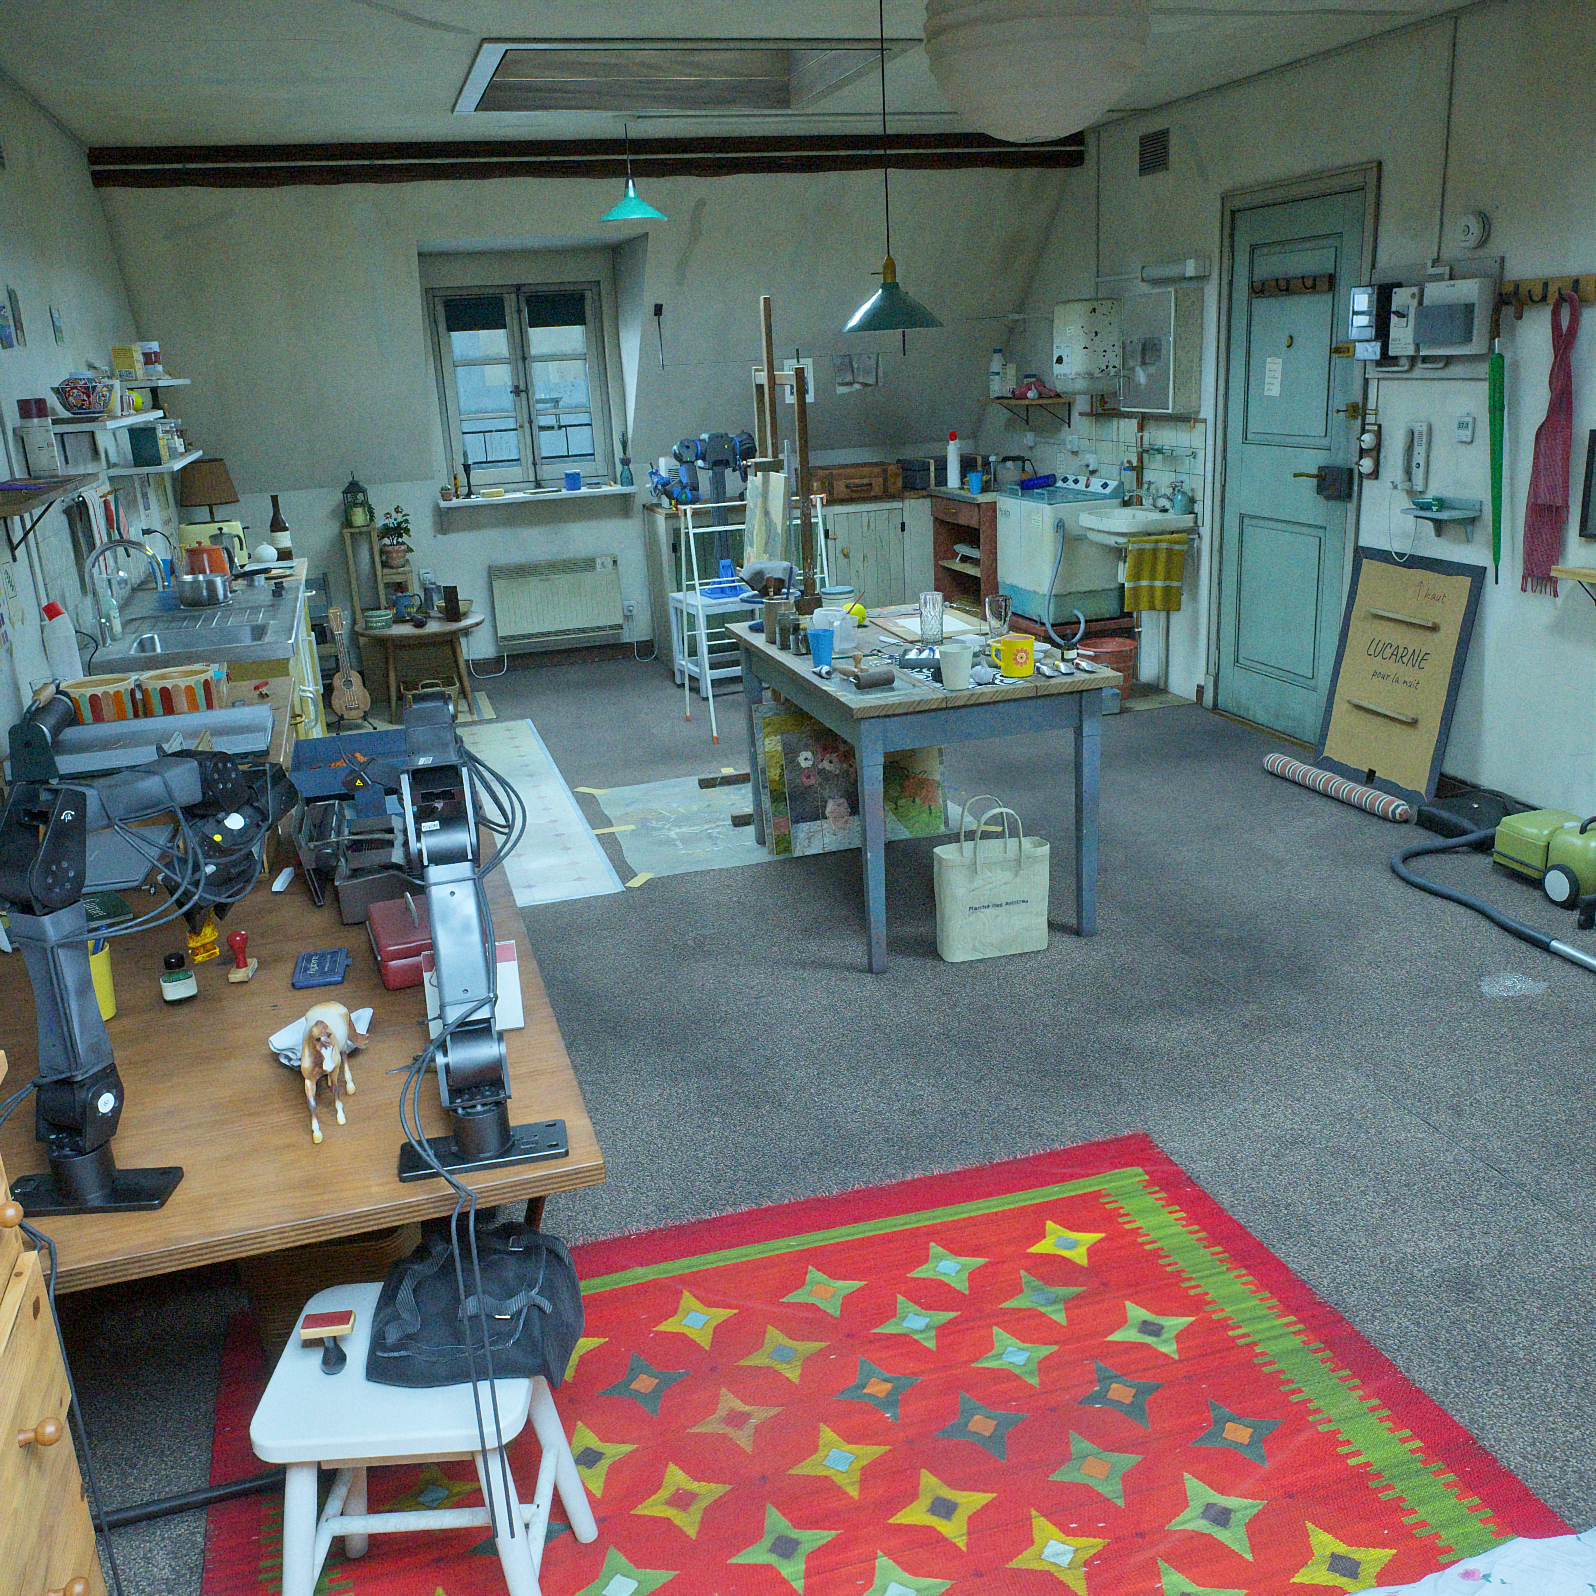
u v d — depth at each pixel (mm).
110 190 5833
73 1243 1544
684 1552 2038
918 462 7798
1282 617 5803
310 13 3756
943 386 7966
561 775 5905
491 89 5241
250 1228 1554
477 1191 1611
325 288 6465
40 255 4434
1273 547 5798
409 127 5601
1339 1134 2995
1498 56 4380
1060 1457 2171
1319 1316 2446
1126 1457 2164
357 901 2369
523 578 7748
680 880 4652
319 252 6306
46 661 3754
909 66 4938
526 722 6803
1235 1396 2275
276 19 3798
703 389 7542
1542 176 4283
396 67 4485
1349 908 4136
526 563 7731
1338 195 5146
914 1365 2384
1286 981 3701
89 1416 2378
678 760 6028
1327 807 5000
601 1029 3649
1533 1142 2927
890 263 3960
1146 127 6258
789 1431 2254
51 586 3900
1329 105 5128
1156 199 6259
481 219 6368
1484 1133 2969
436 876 1706
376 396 7047
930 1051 3441
